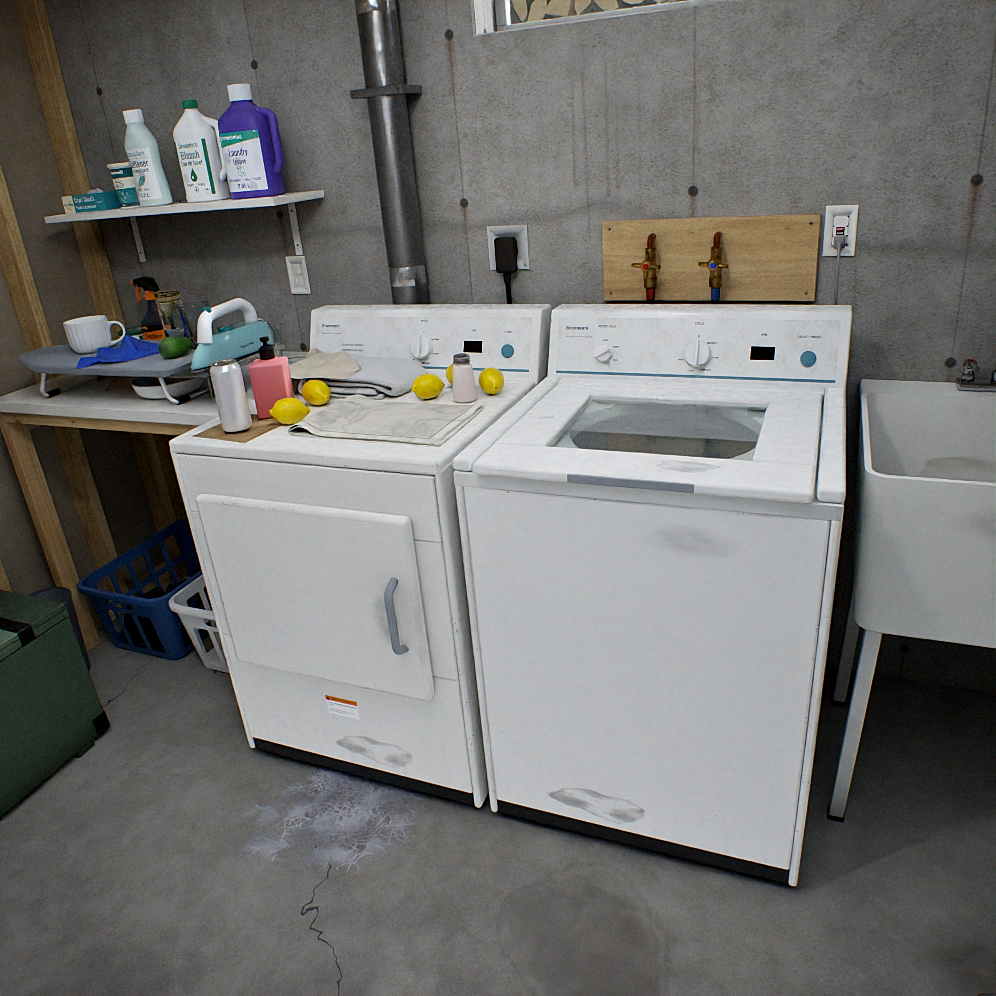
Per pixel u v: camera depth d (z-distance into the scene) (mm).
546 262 2088
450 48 1953
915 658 2148
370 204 2211
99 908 1694
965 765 1874
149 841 1862
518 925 1589
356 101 2102
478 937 1571
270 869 1764
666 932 1548
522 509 1458
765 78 1724
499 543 1509
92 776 2081
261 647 1855
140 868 1789
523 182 2024
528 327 1948
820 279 1851
